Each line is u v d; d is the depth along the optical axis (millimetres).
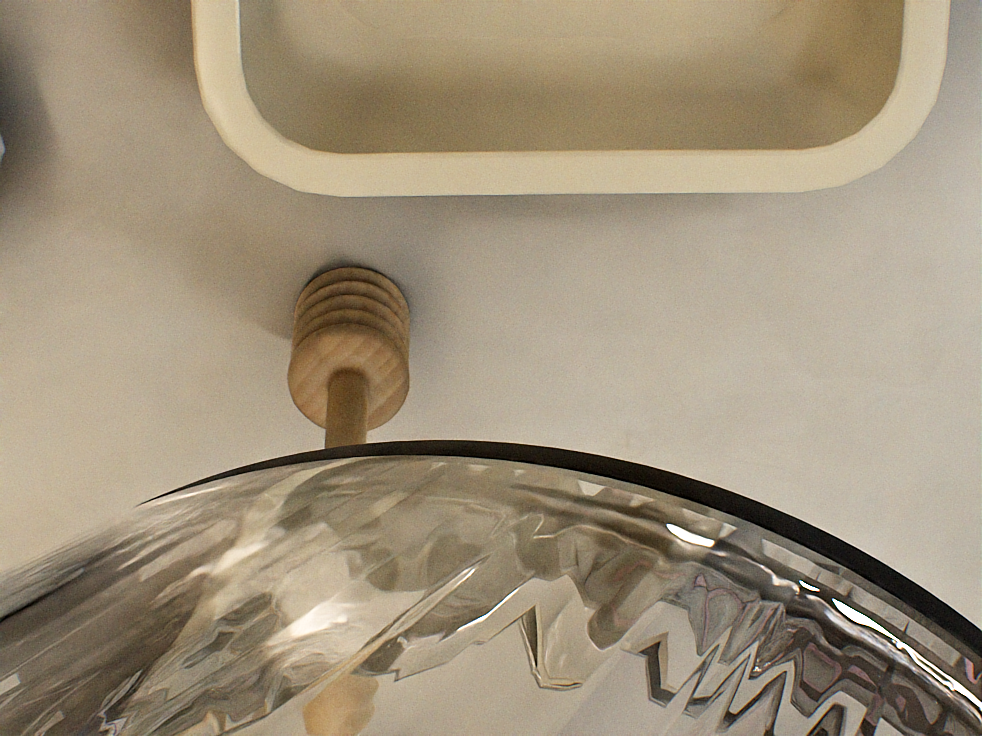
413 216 395
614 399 413
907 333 408
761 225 398
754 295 404
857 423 417
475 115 373
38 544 424
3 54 379
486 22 377
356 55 377
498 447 124
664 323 406
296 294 402
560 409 414
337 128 369
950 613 118
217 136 388
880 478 422
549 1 375
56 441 414
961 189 395
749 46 379
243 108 360
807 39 377
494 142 367
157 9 377
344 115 372
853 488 423
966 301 406
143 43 379
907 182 395
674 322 406
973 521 427
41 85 382
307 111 370
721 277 402
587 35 378
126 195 392
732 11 377
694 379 412
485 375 410
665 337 408
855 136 365
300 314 395
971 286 404
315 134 367
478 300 403
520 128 370
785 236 399
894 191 395
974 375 413
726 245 399
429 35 378
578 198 395
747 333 408
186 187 392
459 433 415
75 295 401
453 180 367
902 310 406
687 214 397
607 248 399
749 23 378
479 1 375
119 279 399
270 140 363
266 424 414
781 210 397
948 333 409
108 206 393
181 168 390
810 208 397
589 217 396
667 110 374
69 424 413
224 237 396
